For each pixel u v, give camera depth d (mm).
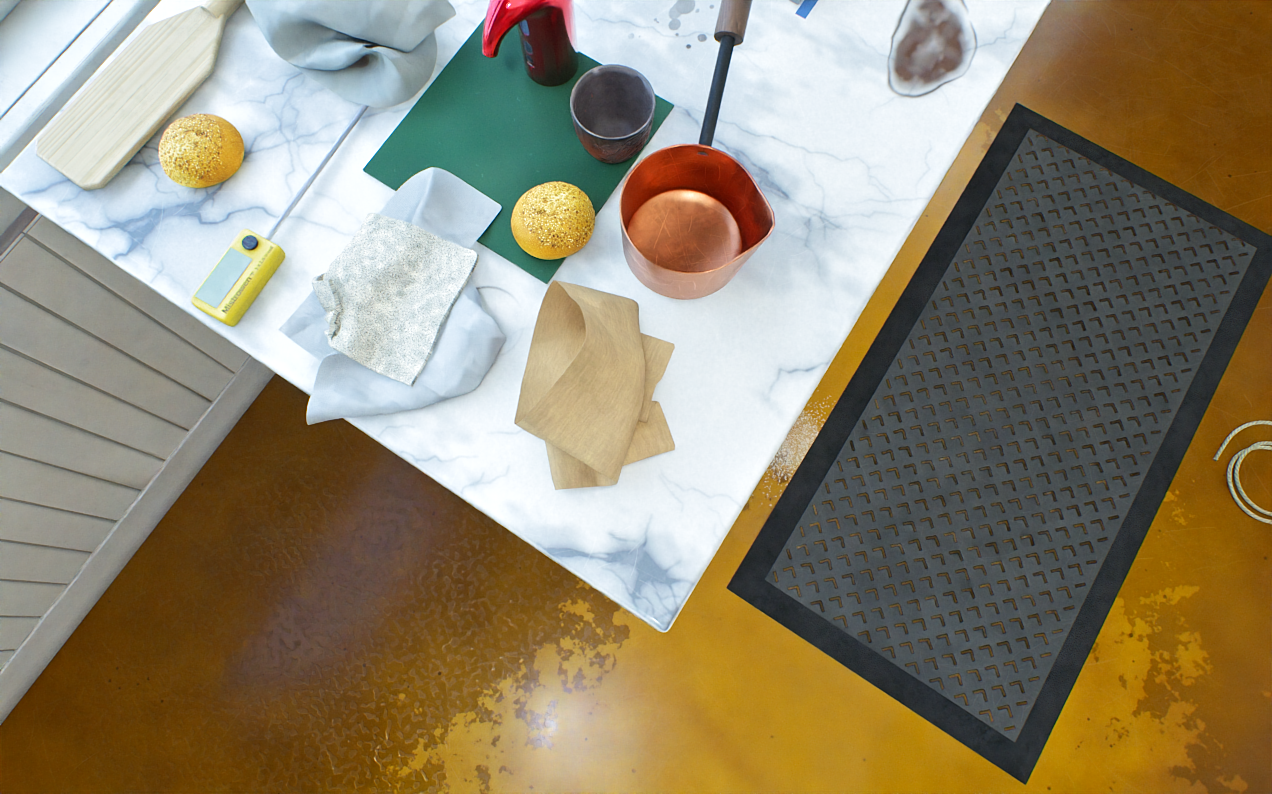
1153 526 1525
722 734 1439
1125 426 1562
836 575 1495
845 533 1514
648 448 707
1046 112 1749
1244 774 1417
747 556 1515
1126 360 1595
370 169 780
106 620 1496
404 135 789
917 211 770
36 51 886
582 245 743
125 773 1430
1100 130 1737
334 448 1575
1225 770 1418
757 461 710
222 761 1434
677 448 713
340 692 1462
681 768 1426
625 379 667
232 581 1512
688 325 742
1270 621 1481
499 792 1418
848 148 787
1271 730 1434
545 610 1495
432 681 1465
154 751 1439
